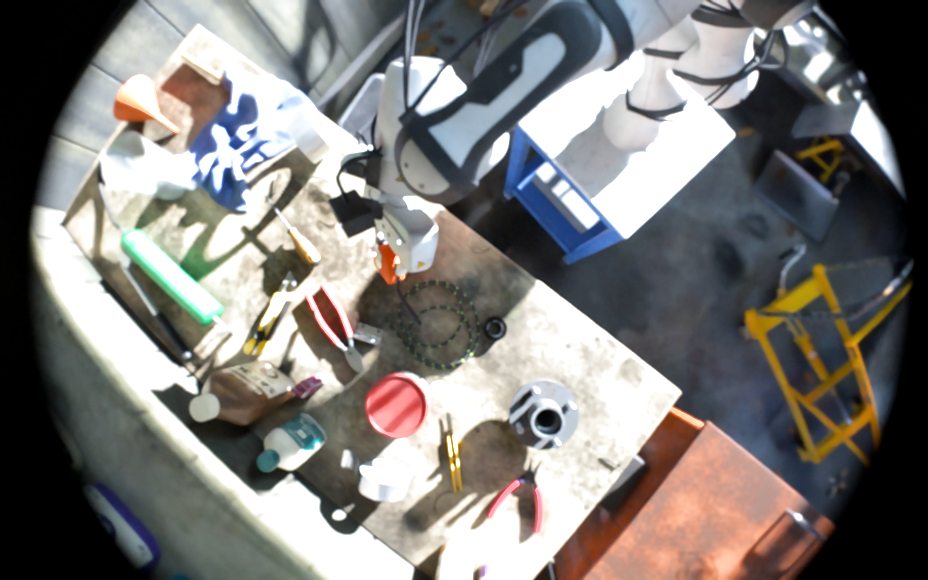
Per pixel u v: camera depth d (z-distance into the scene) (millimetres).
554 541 735
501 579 679
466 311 773
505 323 756
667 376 1621
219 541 307
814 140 1671
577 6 316
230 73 787
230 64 800
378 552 716
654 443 888
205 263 799
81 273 755
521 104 360
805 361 1601
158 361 738
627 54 353
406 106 401
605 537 797
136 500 312
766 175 1665
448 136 387
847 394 1579
